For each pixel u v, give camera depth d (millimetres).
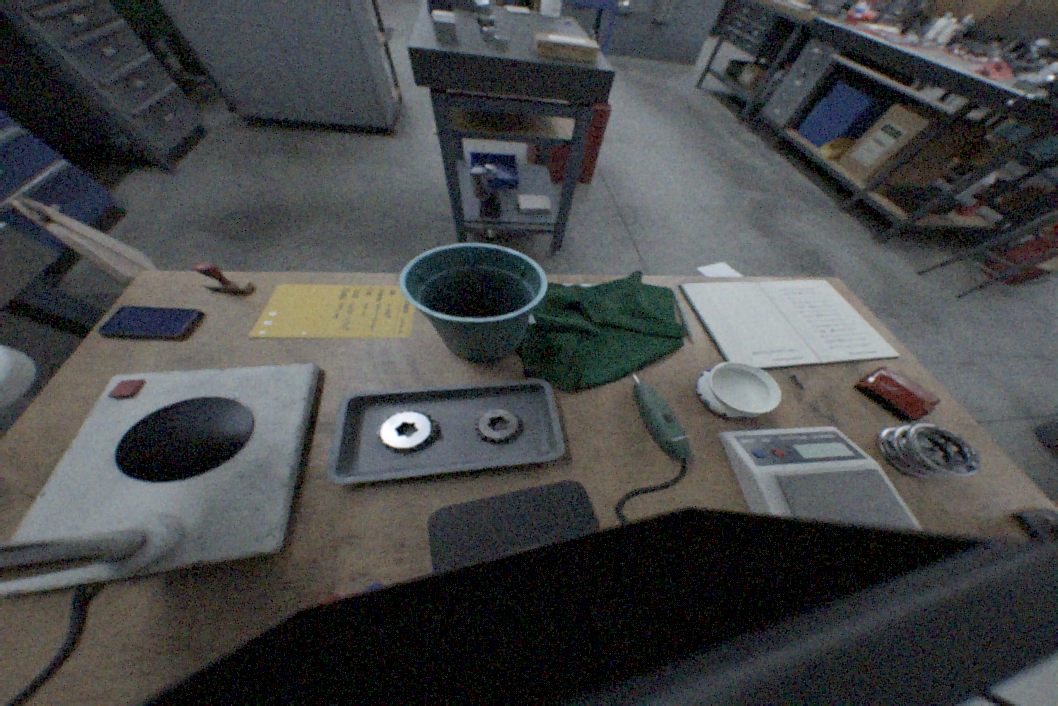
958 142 2149
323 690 108
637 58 4501
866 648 82
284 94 2022
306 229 1661
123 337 434
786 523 184
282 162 1989
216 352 437
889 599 92
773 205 2419
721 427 461
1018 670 83
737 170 2710
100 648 271
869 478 386
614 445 427
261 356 442
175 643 277
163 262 1427
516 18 1241
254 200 1747
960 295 1978
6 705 243
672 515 277
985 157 2562
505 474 389
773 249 2067
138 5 2208
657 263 1840
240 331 460
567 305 529
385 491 364
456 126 1215
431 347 482
